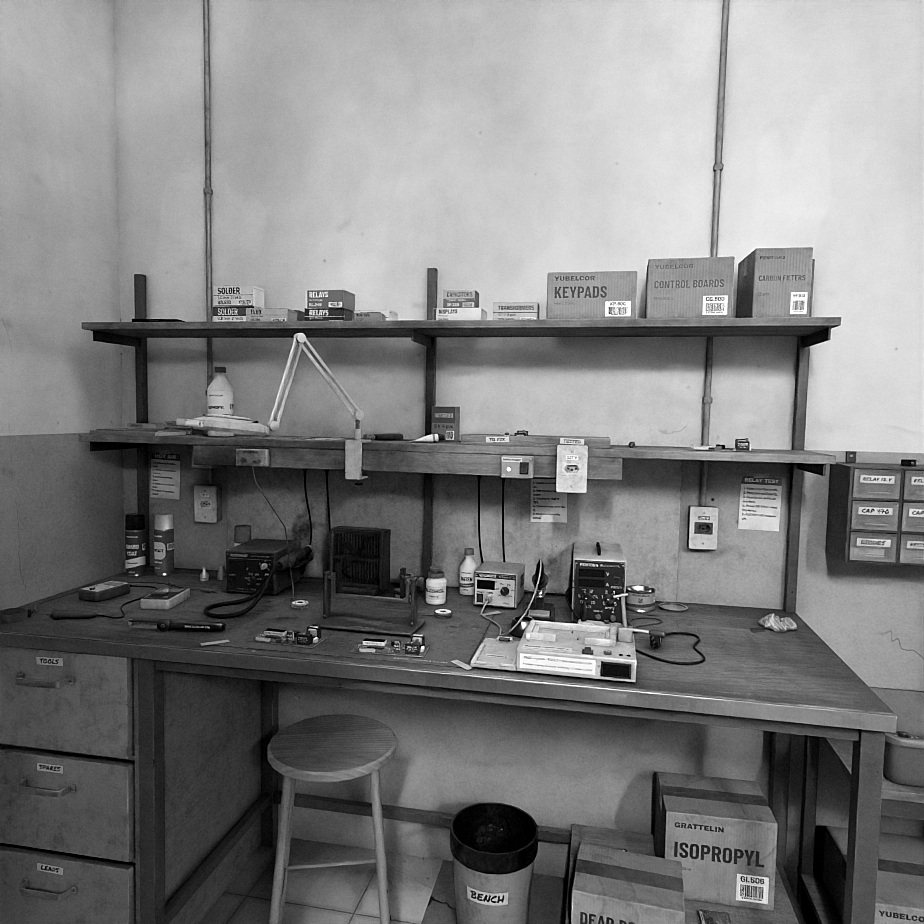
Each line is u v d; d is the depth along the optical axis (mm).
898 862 1737
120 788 1610
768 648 1600
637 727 2030
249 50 2126
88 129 2109
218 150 2166
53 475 2015
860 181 1824
